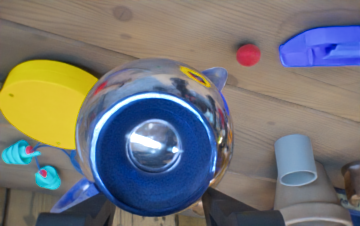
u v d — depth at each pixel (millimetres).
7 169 753
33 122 578
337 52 524
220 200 258
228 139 289
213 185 292
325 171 770
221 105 287
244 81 593
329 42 506
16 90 534
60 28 504
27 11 483
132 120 259
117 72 284
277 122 674
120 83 278
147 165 273
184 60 556
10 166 746
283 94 620
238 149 733
